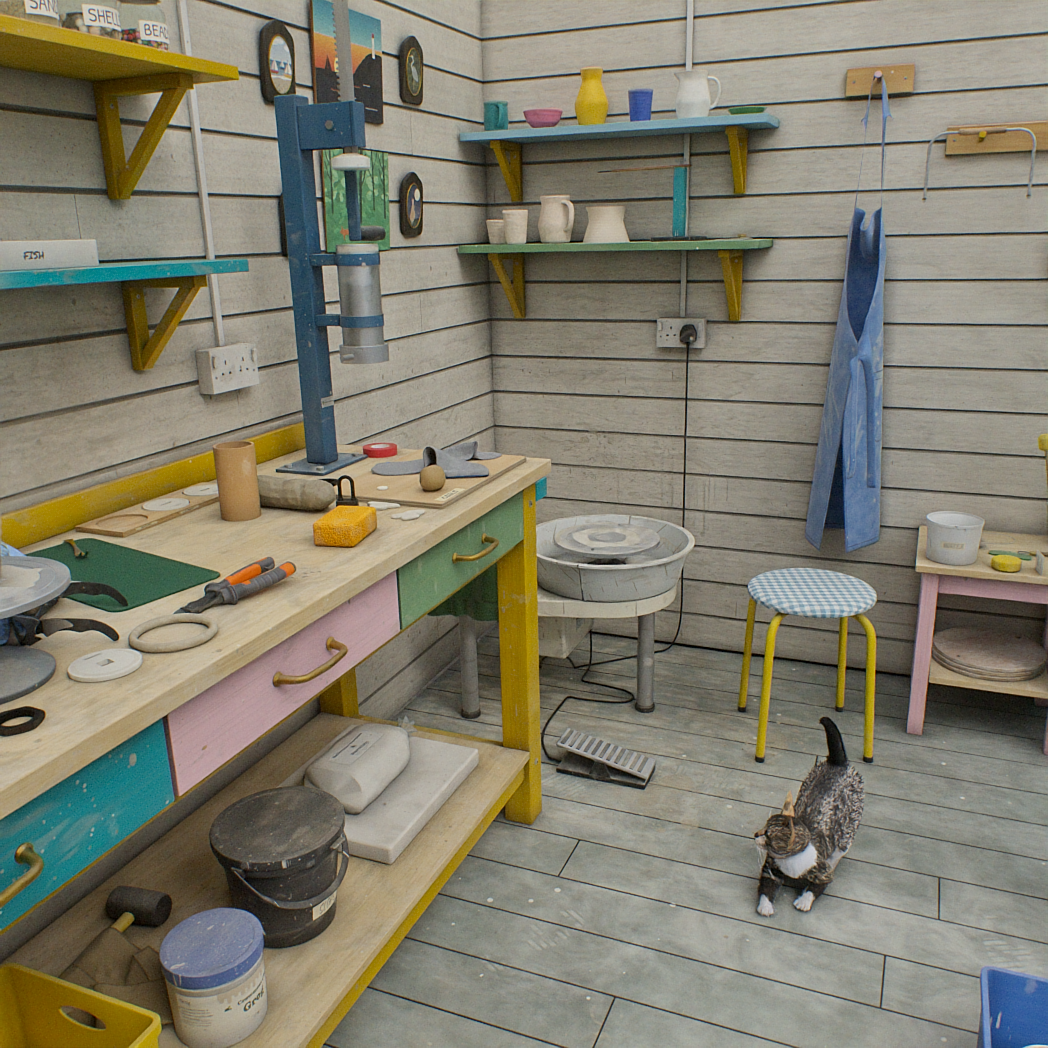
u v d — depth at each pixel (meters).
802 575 2.659
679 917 2.001
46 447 1.643
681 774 2.524
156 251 1.831
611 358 3.113
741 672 3.093
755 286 2.877
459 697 2.972
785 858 1.977
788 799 2.022
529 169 3.037
